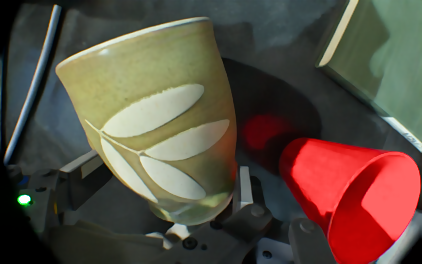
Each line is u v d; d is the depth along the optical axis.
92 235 0.056
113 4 0.149
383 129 0.211
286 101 0.184
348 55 0.168
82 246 0.051
